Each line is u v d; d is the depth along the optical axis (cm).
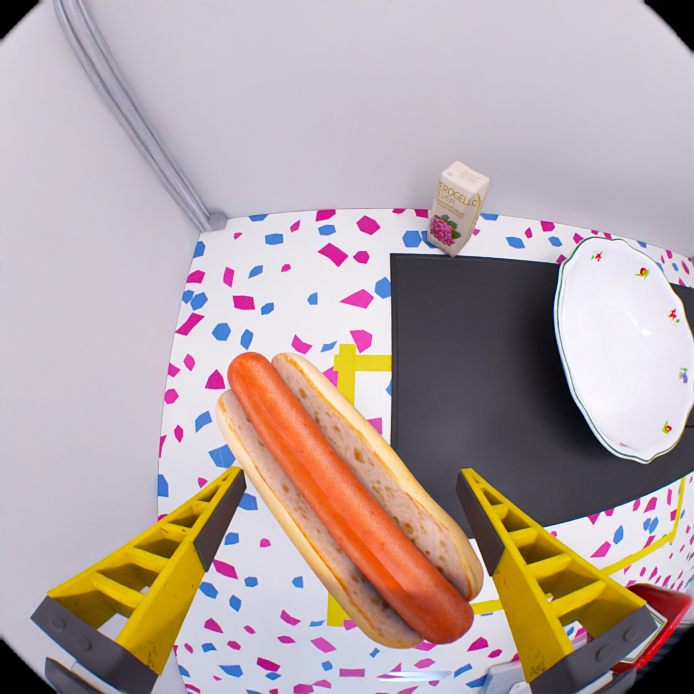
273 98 21.8
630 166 20.7
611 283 27.9
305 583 24.4
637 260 24.7
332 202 36.1
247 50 16.6
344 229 36.2
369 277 33.9
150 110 20.7
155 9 10.1
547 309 30.4
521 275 32.0
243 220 38.5
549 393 27.6
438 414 28.5
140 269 27.3
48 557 11.3
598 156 21.6
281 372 12.1
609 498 22.7
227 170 30.4
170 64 16.3
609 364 26.5
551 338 29.4
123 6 8.1
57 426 16.4
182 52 15.5
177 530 6.5
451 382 29.3
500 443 26.8
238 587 24.5
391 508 9.8
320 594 23.9
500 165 27.2
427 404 28.9
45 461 14.5
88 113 15.2
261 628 22.7
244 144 27.0
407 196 34.2
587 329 28.1
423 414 28.6
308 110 23.3
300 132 25.9
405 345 30.9
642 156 18.4
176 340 34.0
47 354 16.0
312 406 11.6
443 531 8.3
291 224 37.3
